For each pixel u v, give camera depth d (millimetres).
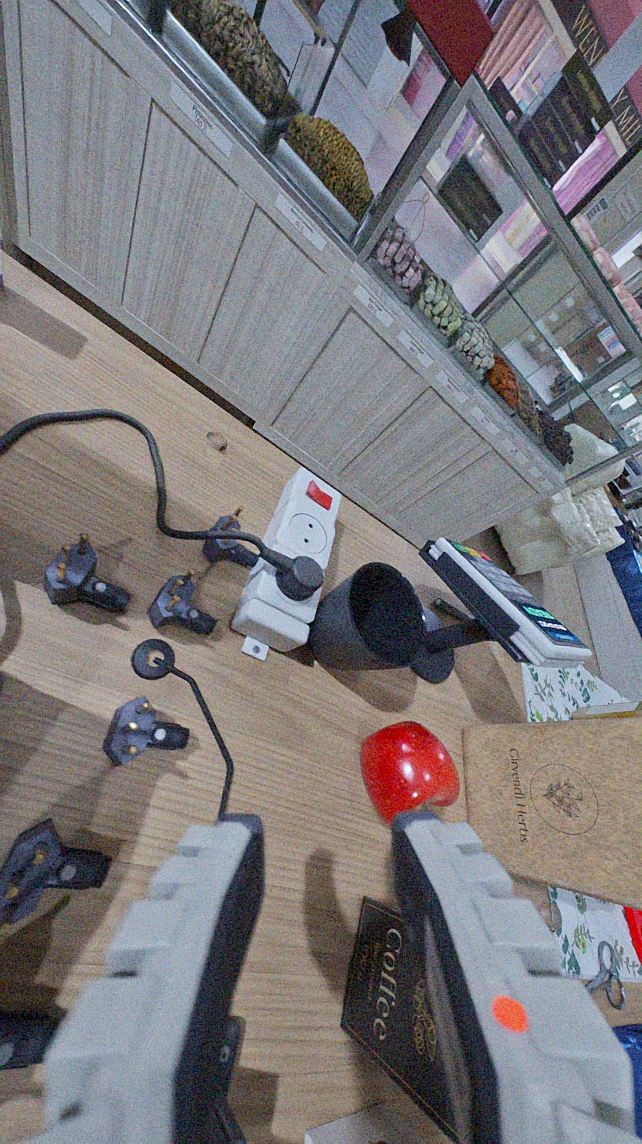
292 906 242
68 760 204
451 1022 54
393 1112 223
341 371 1304
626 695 2853
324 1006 231
